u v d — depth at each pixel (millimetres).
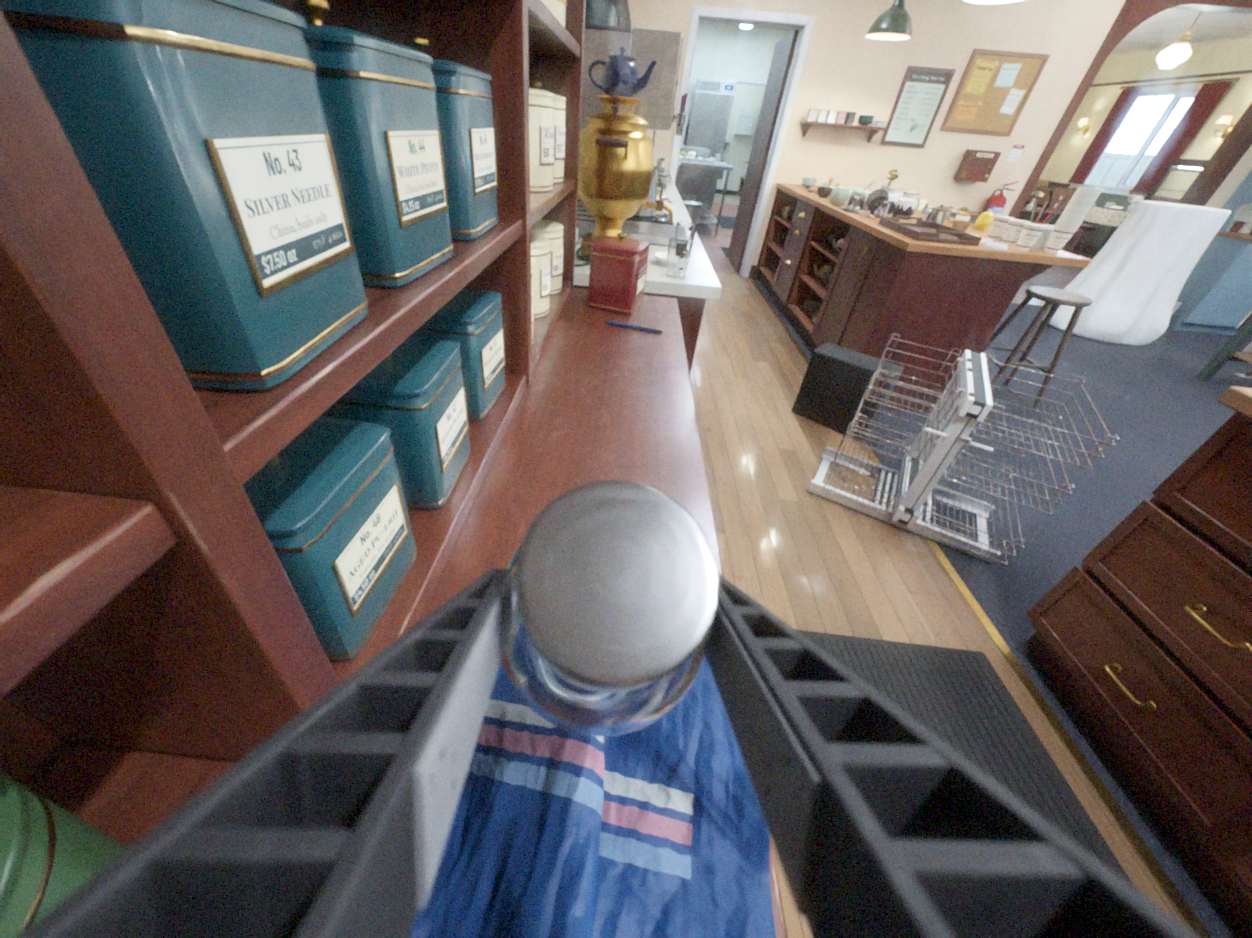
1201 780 1026
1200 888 1040
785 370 3147
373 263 352
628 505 104
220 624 211
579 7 950
